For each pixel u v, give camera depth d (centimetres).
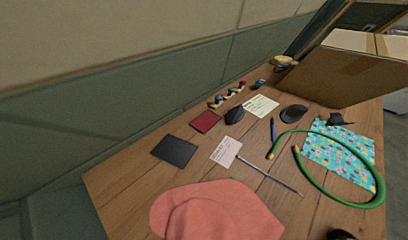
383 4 118.3
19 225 17.5
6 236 15.9
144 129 31.4
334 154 30.4
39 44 9.4
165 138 31.4
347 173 27.2
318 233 20.5
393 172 96.9
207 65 28.8
